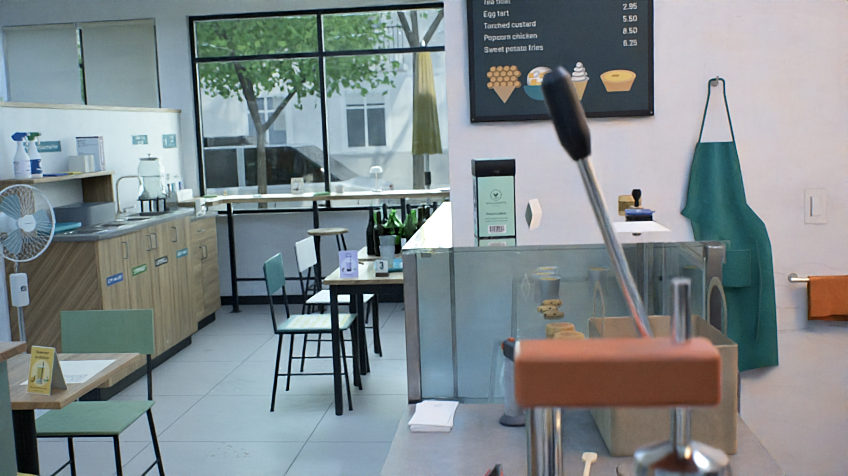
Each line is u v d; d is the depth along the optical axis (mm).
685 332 789
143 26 8070
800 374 3153
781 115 3055
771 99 3053
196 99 8144
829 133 3045
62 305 5270
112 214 6081
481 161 2116
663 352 777
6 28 8167
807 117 3047
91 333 3773
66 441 4691
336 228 7553
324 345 6578
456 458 1696
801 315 3128
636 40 3057
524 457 1688
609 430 1690
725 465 786
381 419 4851
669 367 773
